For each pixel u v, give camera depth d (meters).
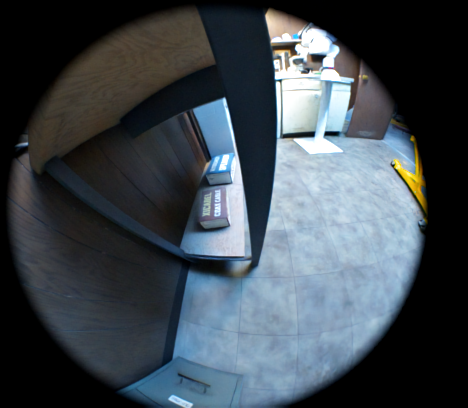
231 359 0.329
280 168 1.069
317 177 0.852
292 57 0.694
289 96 0.975
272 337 0.355
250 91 0.052
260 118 0.065
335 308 0.325
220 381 0.225
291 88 0.891
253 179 0.112
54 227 0.145
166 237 0.555
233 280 0.593
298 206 0.750
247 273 0.595
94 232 0.245
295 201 0.784
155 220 0.496
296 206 0.756
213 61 0.142
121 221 0.283
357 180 0.678
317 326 0.312
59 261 0.142
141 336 0.284
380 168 0.627
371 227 0.446
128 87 0.114
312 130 1.239
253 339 0.373
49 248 0.126
